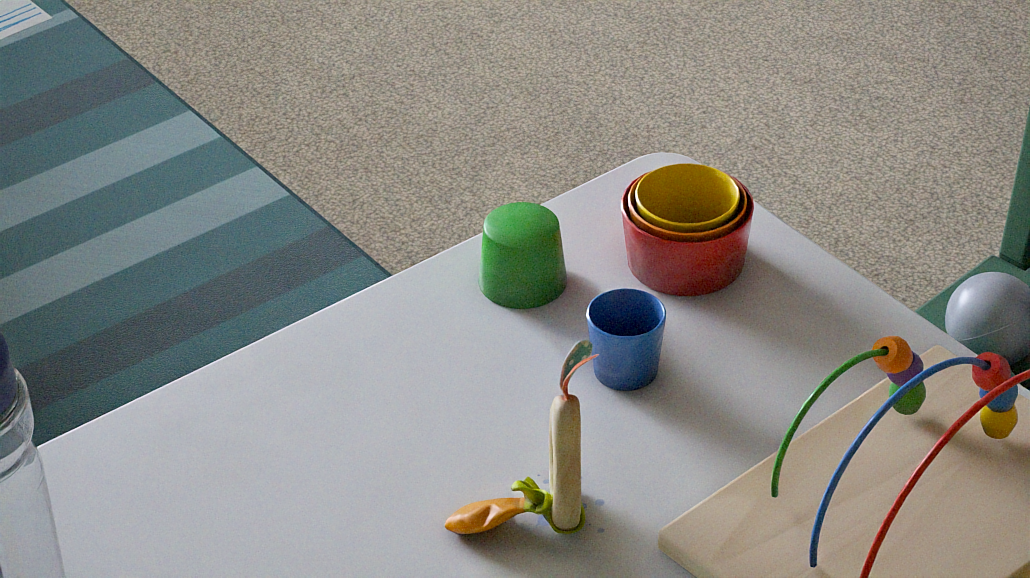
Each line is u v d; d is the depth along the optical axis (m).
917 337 1.478
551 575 1.326
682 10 2.635
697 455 1.399
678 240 1.487
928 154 2.413
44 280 2.276
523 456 1.402
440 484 1.385
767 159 2.412
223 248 2.308
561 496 1.310
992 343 1.702
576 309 1.507
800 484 1.355
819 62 2.548
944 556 1.308
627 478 1.385
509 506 1.337
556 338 1.486
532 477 1.388
